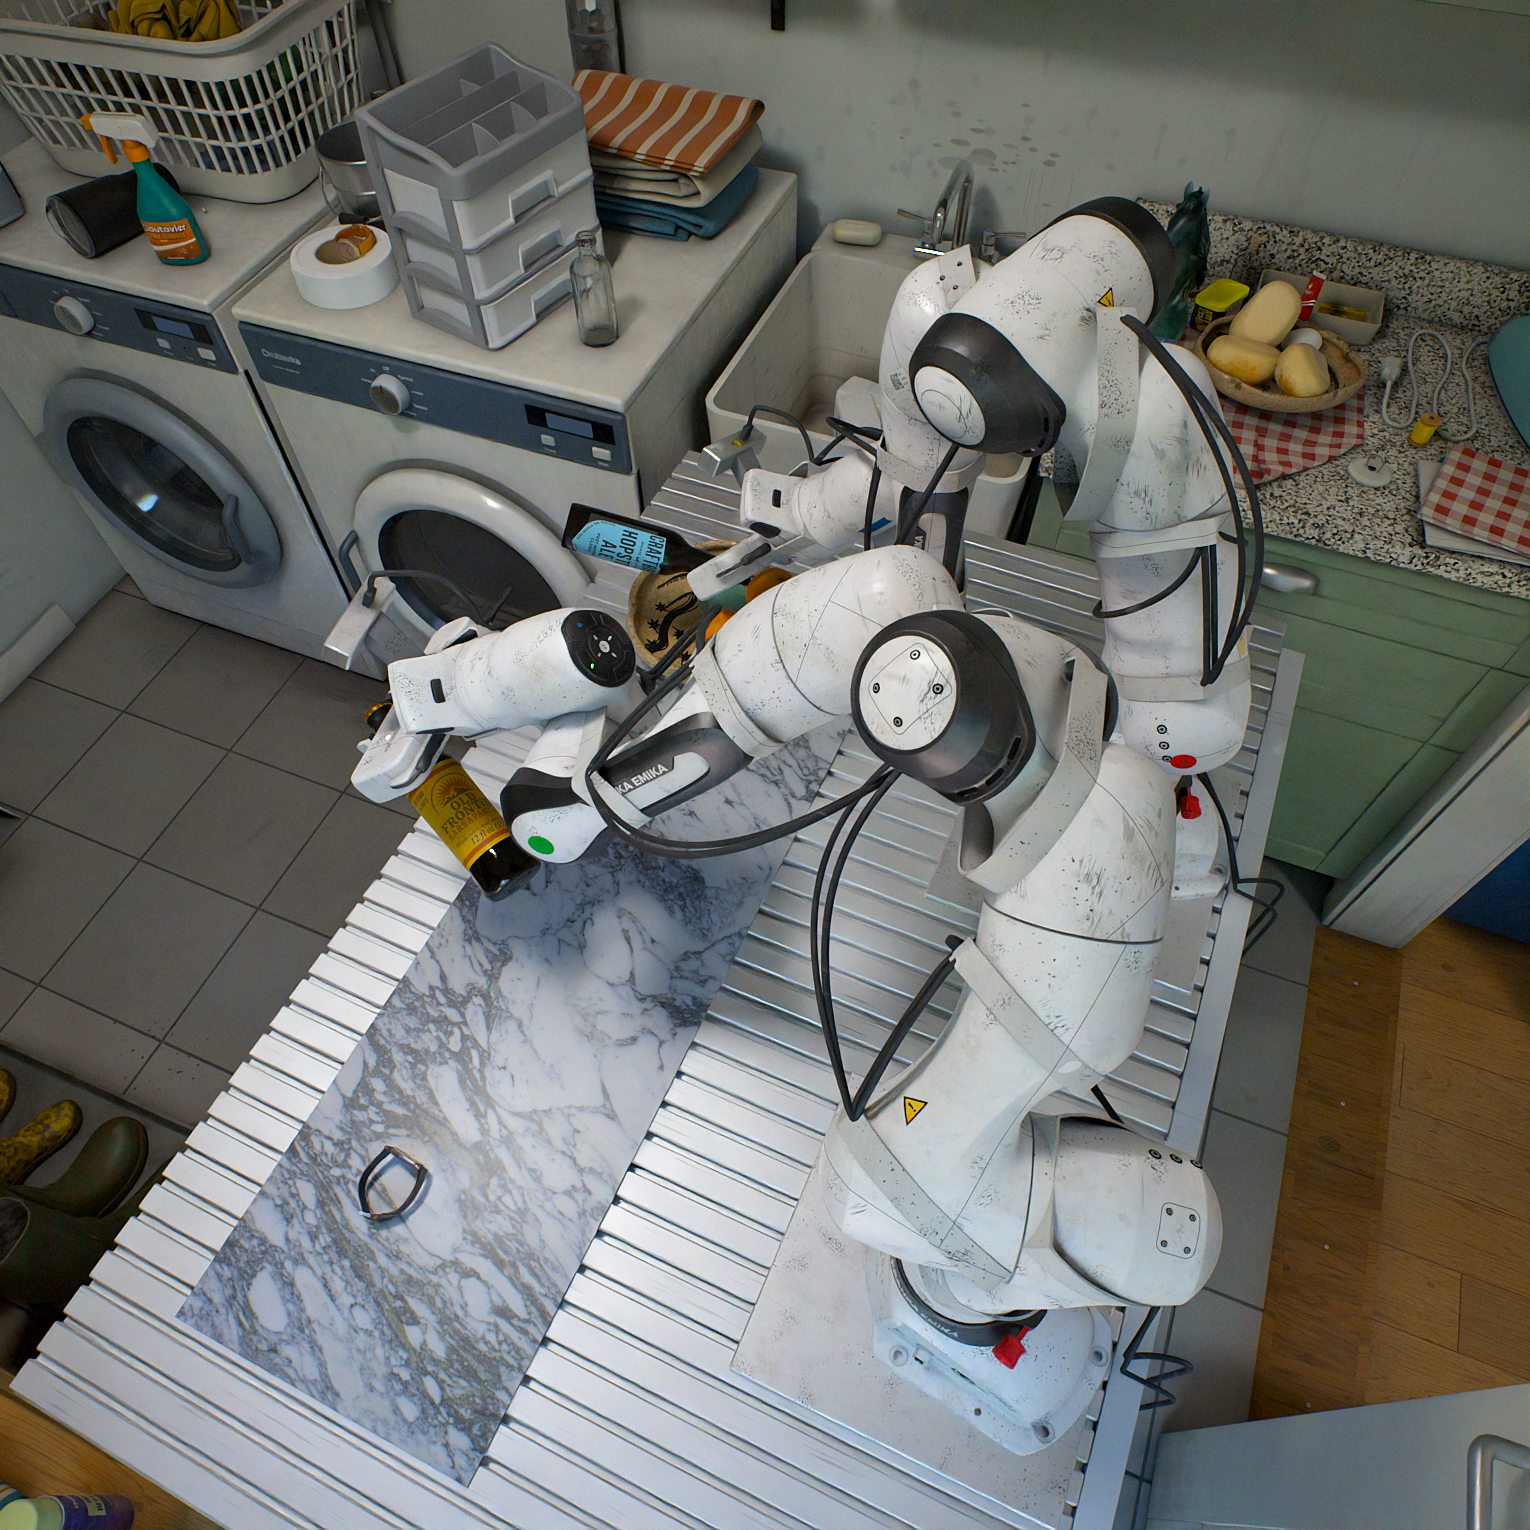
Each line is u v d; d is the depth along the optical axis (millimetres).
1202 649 859
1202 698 857
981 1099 646
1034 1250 643
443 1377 947
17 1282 1501
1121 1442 914
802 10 1728
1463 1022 1981
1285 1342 1687
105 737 2419
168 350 1790
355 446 1813
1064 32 1611
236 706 2461
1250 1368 1673
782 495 1148
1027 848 626
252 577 2215
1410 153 1561
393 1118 1078
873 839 1260
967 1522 882
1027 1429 903
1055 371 739
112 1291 1005
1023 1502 881
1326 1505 1073
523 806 880
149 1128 1919
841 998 1144
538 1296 983
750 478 1142
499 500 1750
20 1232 1579
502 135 1467
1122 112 1667
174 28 1728
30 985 2081
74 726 2438
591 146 1647
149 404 1919
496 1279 992
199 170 1792
